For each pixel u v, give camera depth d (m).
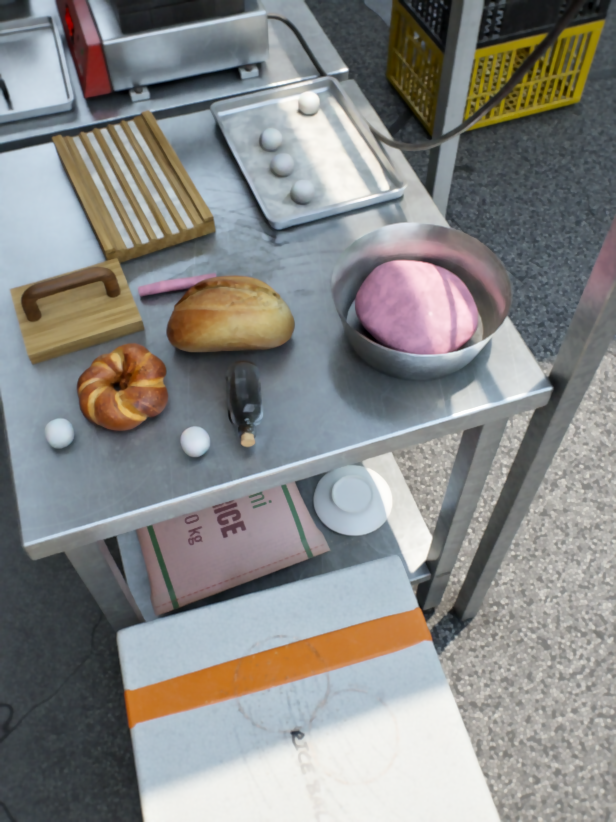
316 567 1.405
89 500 0.830
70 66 1.286
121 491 0.836
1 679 1.494
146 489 0.837
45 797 1.377
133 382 0.878
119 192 1.074
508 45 2.215
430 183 1.604
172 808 0.826
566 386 0.896
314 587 0.963
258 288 0.902
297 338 0.955
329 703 0.886
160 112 1.224
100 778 1.394
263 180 1.114
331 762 0.851
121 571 1.616
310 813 0.823
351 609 0.947
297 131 1.176
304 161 1.137
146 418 0.890
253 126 1.184
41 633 1.544
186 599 1.327
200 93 1.240
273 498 1.389
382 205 1.088
